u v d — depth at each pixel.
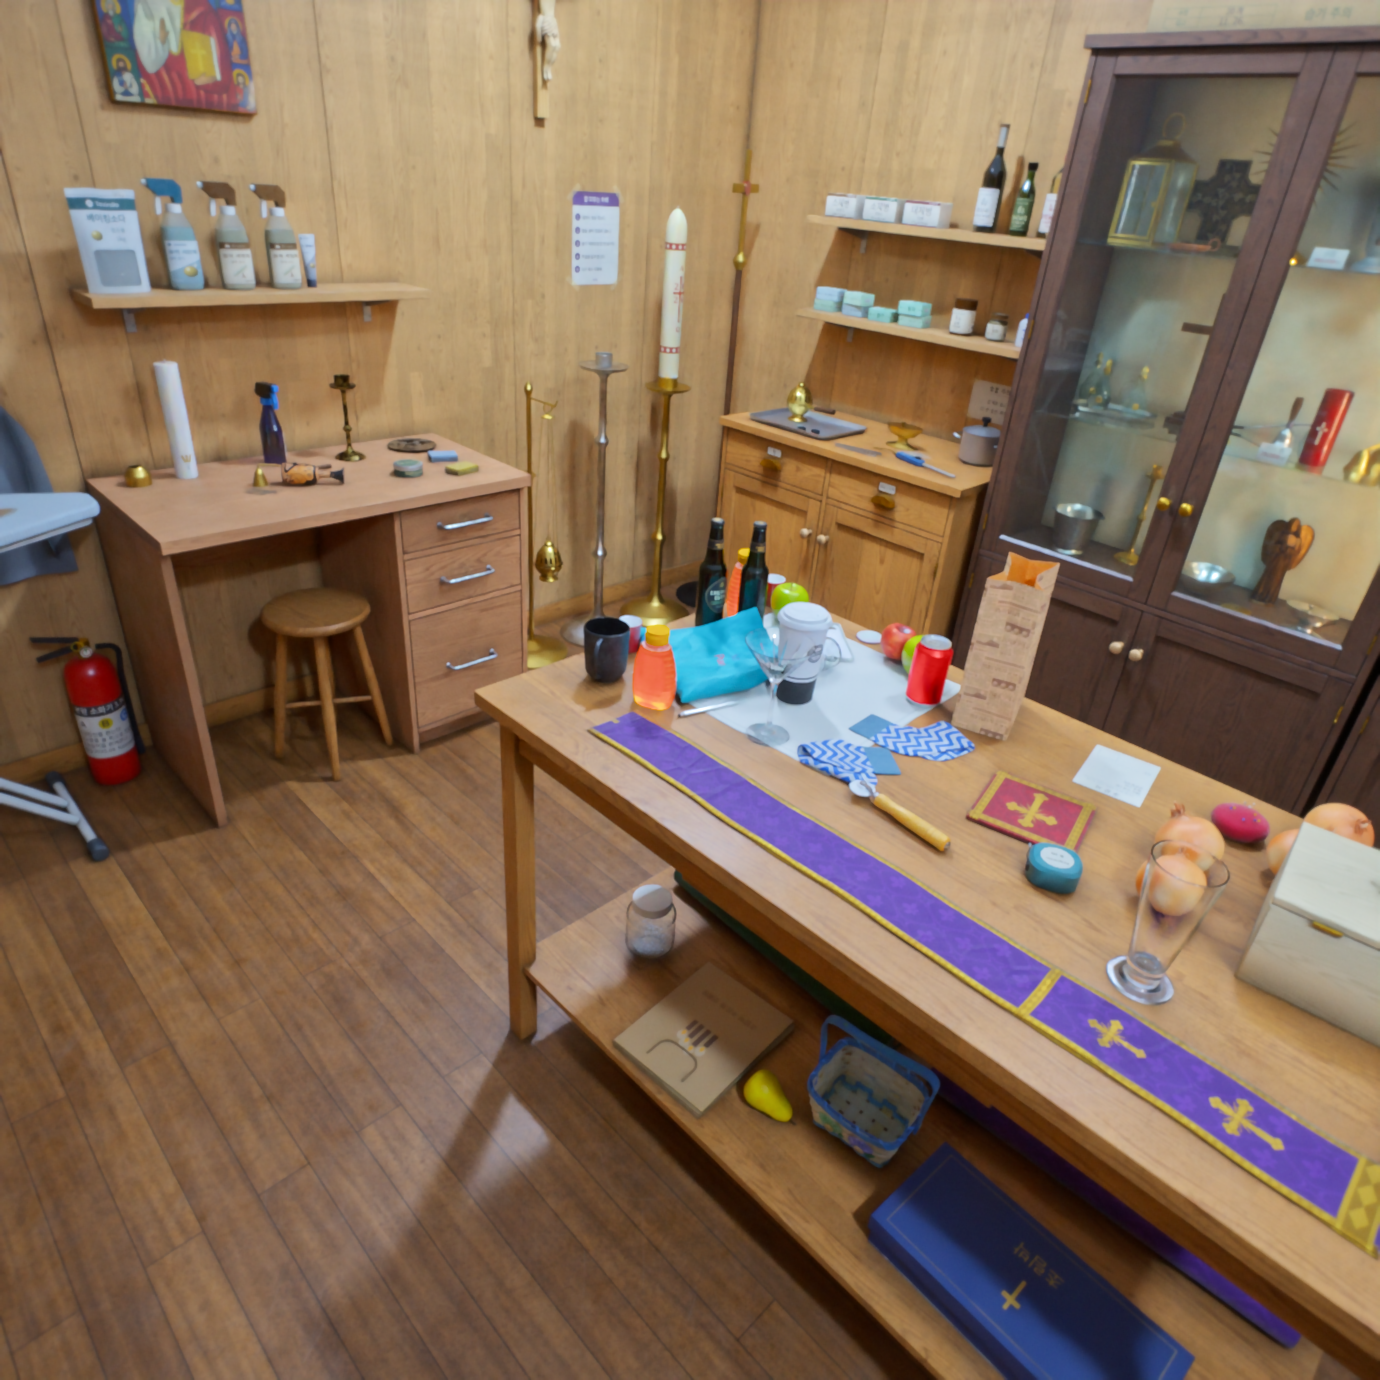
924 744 1.556
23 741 2.616
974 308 3.035
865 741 1.560
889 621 3.169
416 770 2.858
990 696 1.577
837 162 3.346
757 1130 1.619
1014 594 1.497
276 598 2.707
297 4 2.381
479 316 3.085
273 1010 2.033
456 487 2.622
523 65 2.855
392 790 2.760
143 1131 1.766
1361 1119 0.971
